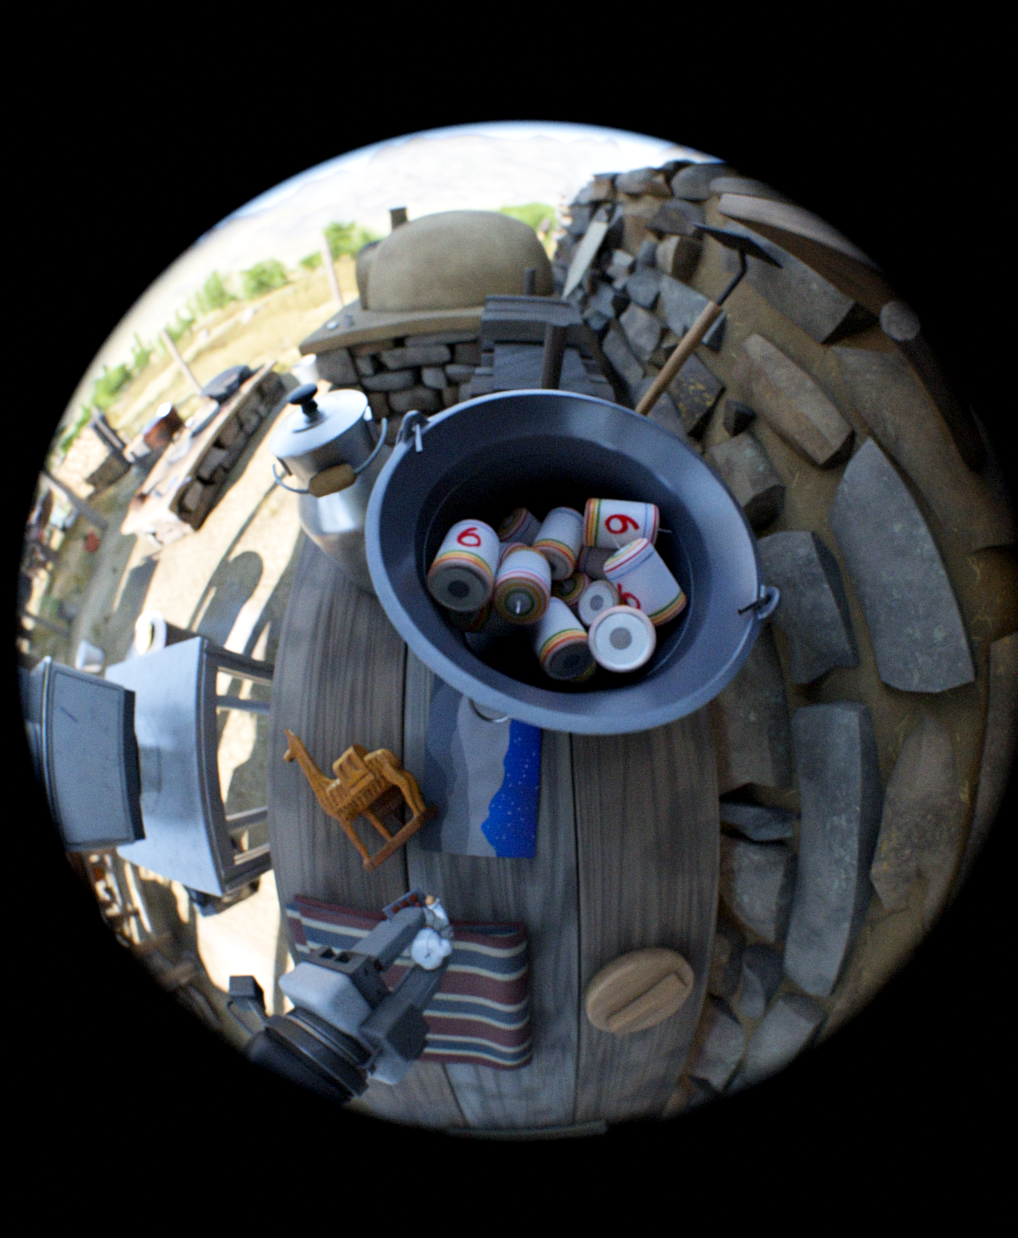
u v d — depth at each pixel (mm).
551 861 312
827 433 203
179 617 1160
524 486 332
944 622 105
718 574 230
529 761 349
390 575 168
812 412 207
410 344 1017
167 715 286
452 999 218
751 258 161
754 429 342
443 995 219
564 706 162
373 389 1215
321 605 398
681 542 278
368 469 249
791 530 316
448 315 890
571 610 339
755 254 132
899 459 131
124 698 216
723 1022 204
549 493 348
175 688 302
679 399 456
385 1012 80
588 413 254
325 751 334
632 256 478
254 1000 56
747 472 343
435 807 310
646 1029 207
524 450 284
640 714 153
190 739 283
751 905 268
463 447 243
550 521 311
